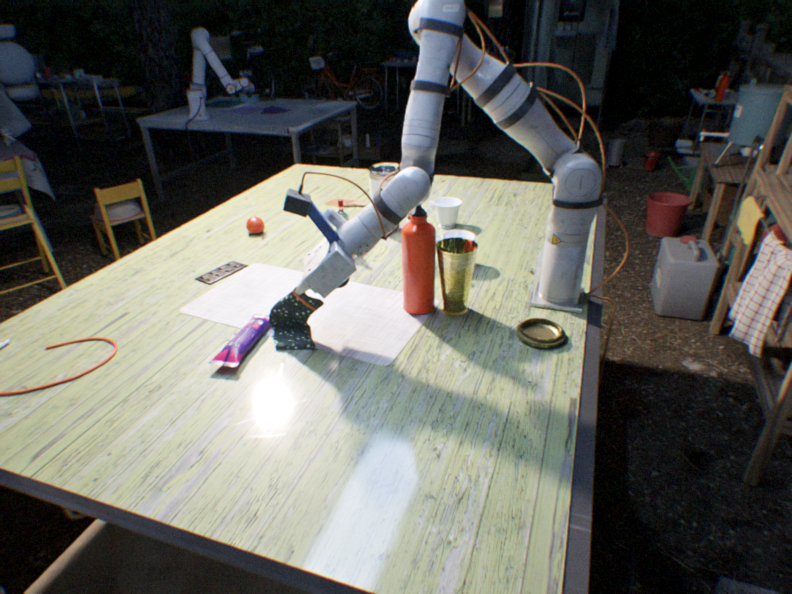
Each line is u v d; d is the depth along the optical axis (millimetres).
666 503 1812
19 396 1005
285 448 872
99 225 3550
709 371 2437
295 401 973
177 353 1116
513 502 768
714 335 2679
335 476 818
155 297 1332
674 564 1620
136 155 6180
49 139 7050
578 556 695
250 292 1340
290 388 1006
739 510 1783
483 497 777
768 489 1855
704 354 2553
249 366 1070
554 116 7540
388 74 8387
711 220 3390
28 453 876
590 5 6678
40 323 1236
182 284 1390
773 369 1939
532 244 1556
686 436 2084
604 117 7397
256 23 8756
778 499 1818
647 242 3703
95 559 1424
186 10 9068
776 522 1740
